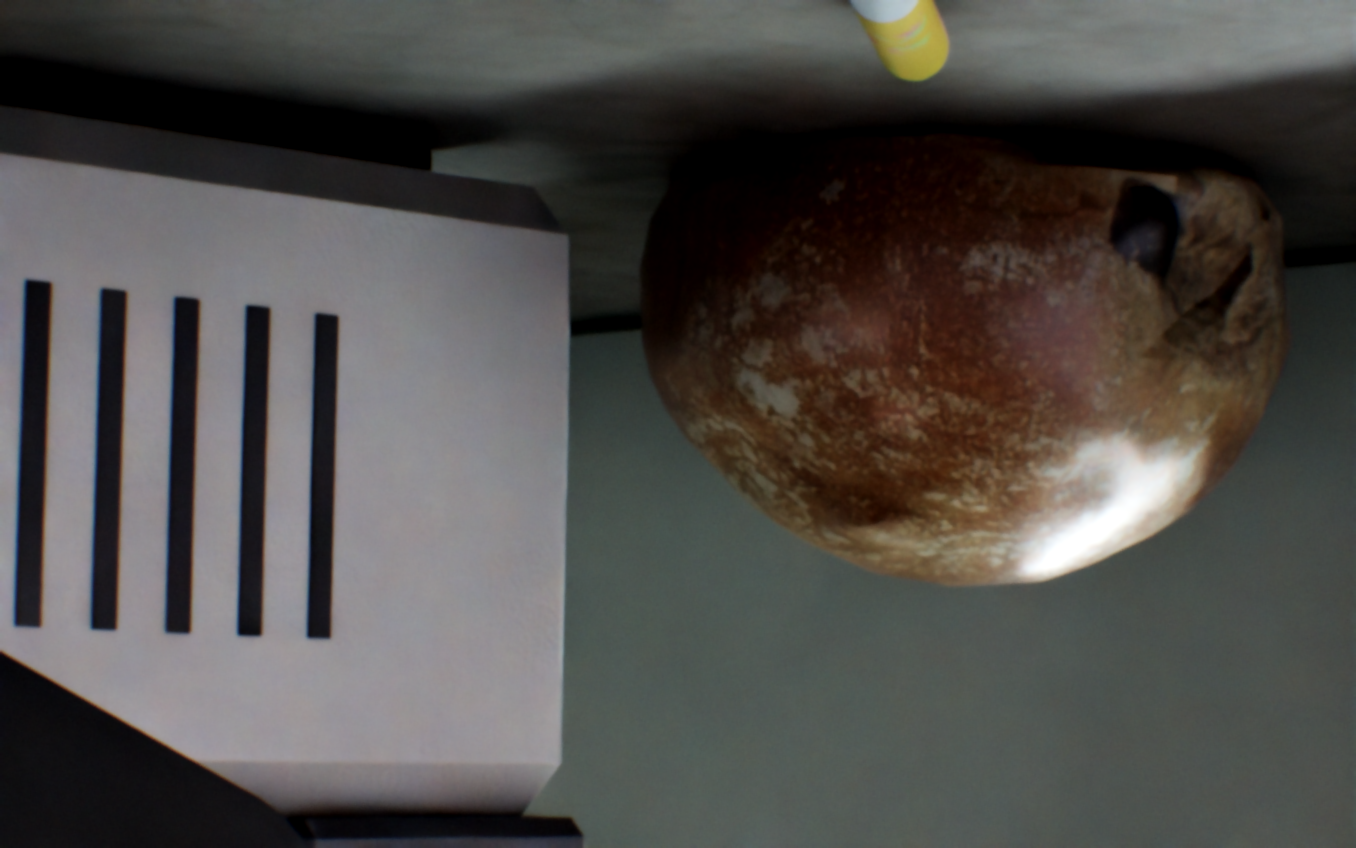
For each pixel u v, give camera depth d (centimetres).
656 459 74.0
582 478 75.6
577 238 62.9
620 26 43.5
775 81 47.1
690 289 52.7
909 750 68.4
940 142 50.4
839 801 69.6
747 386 51.7
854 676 69.6
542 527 51.6
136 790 10.0
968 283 49.8
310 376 48.7
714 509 72.7
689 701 72.8
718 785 72.0
